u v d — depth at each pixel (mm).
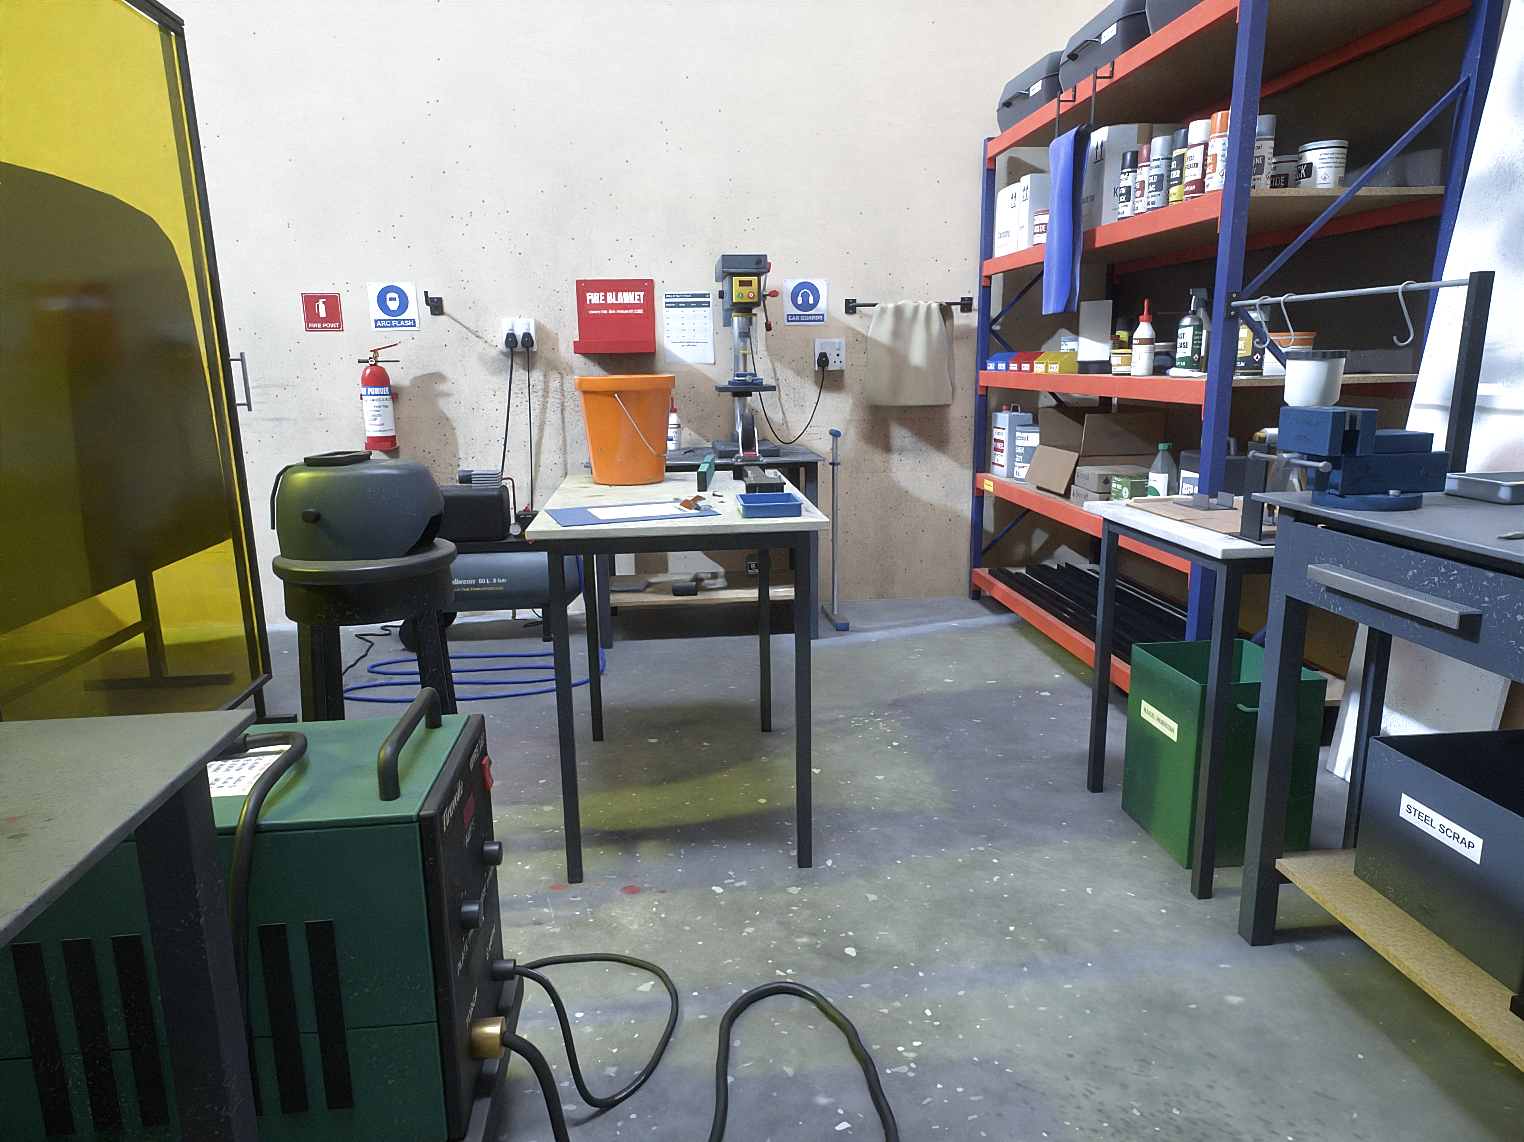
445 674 2130
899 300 4203
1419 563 1393
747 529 1942
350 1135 1151
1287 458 1541
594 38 3874
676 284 4102
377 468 1842
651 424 2496
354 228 3939
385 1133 1155
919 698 3195
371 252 3964
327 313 3996
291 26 3768
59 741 817
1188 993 1721
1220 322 2401
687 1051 1597
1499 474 1670
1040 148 4124
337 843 1073
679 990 1749
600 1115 1467
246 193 3876
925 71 4016
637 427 2478
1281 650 1726
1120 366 3003
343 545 1833
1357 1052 1576
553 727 3001
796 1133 1427
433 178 3927
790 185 4061
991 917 1957
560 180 3973
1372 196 2435
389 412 4004
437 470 4173
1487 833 1470
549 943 1896
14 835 656
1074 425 3778
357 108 3849
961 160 4104
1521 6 2206
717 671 3504
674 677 3447
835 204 4094
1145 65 2754
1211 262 3502
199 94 3788
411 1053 1136
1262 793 1794
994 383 4027
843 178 4075
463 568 3798
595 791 2553
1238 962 1805
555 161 3956
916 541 4441
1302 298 2119
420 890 1094
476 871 1282
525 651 3786
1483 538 1292
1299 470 1845
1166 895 2027
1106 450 3404
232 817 1074
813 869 2148
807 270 4140
